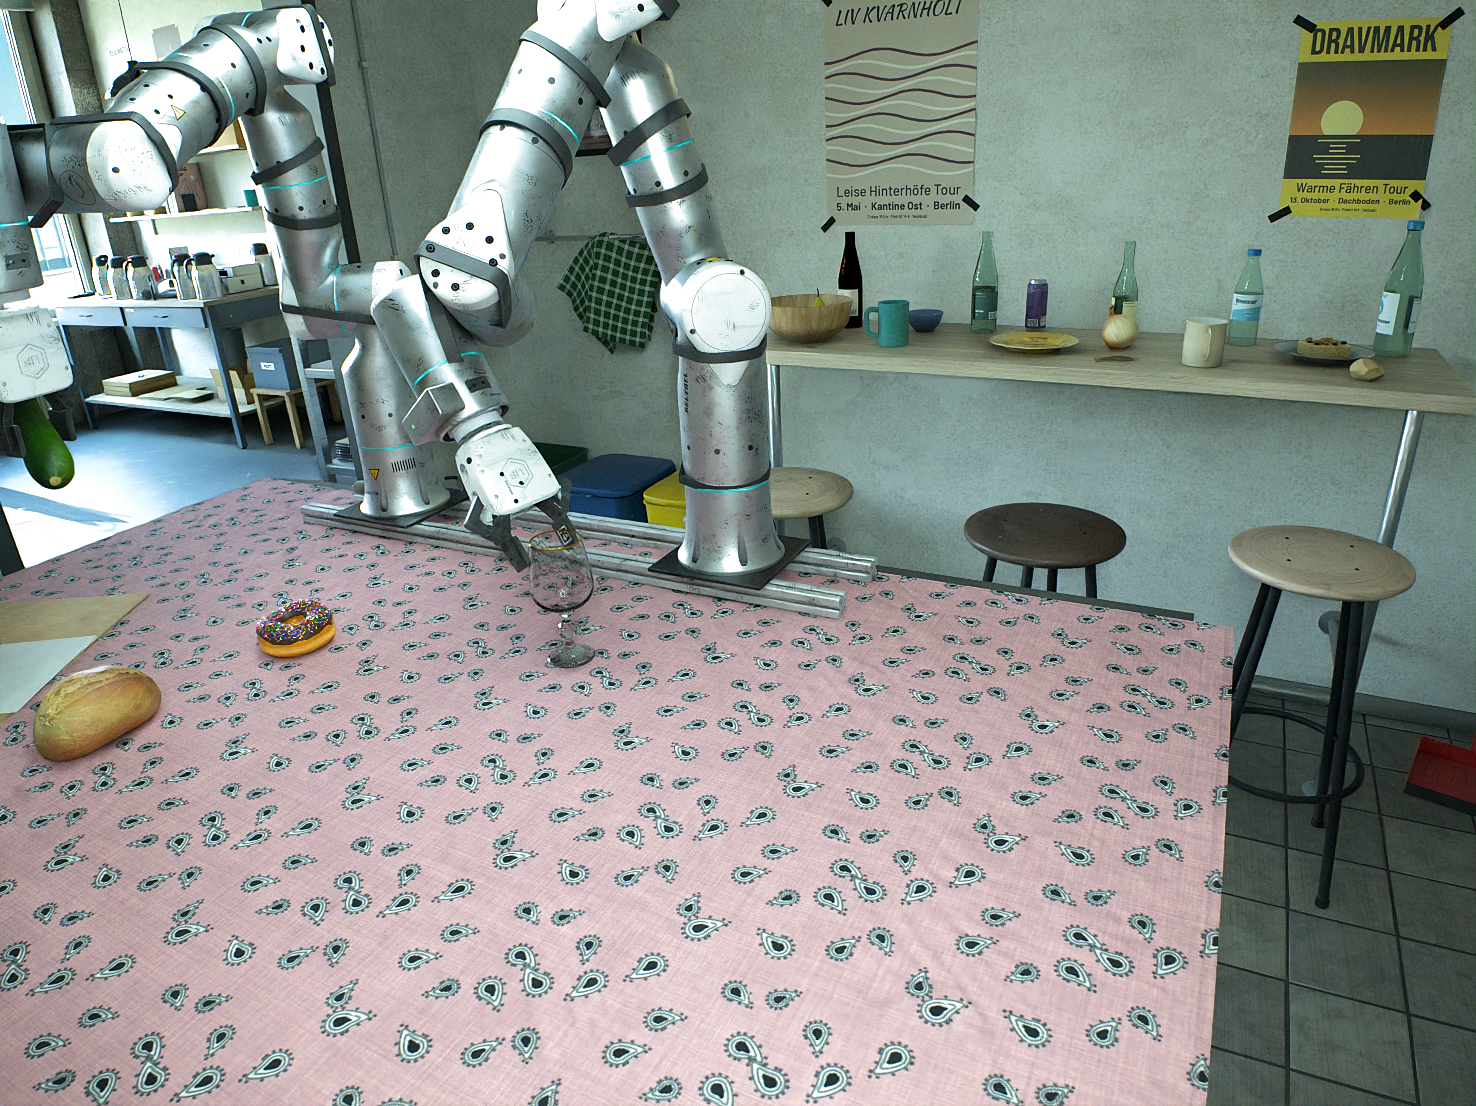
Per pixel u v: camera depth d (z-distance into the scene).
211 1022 0.689
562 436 3.402
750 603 1.316
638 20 1.039
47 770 1.009
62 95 5.941
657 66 1.135
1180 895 0.765
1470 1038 1.532
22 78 5.869
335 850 0.871
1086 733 0.987
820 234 2.661
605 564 1.413
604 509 2.944
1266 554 1.736
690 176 1.189
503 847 0.867
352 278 1.478
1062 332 2.386
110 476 5.194
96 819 0.925
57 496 4.900
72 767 1.013
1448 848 1.965
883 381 2.747
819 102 2.515
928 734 1.002
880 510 2.917
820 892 0.795
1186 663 1.106
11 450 1.046
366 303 1.480
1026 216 2.385
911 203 2.507
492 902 0.801
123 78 4.998
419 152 2.852
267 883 0.832
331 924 0.783
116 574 1.535
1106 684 1.074
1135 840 0.830
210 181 5.856
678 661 1.175
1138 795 0.888
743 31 2.532
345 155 2.615
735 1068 0.641
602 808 0.914
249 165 5.634
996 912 0.762
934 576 1.375
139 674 1.084
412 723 1.071
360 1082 0.639
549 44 1.003
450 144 2.959
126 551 1.633
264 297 5.507
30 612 1.400
